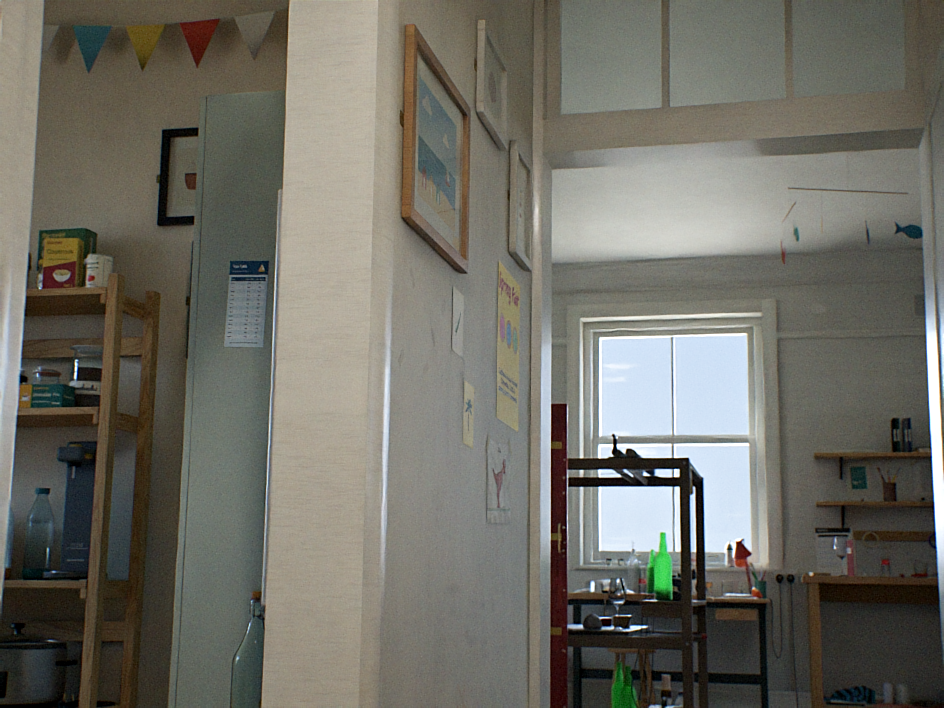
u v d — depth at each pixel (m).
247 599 3.108
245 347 3.216
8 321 1.277
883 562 8.146
